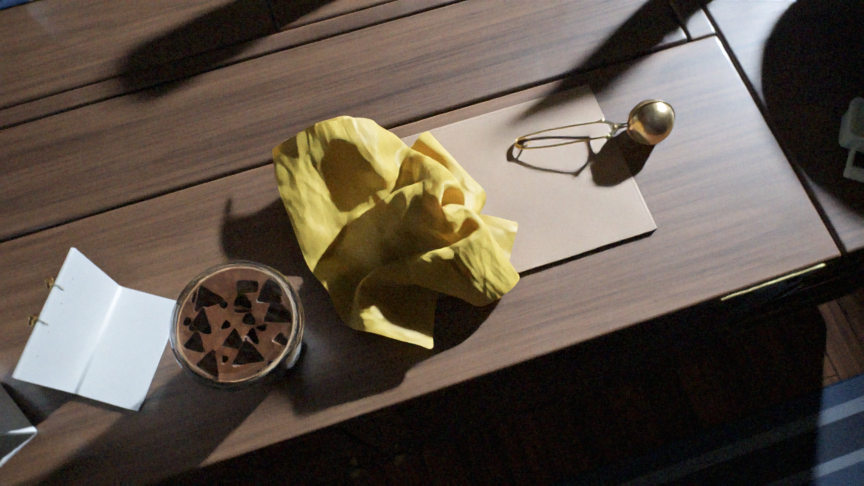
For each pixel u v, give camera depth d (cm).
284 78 69.9
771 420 141.5
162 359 59.8
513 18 72.1
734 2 72.4
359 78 69.8
